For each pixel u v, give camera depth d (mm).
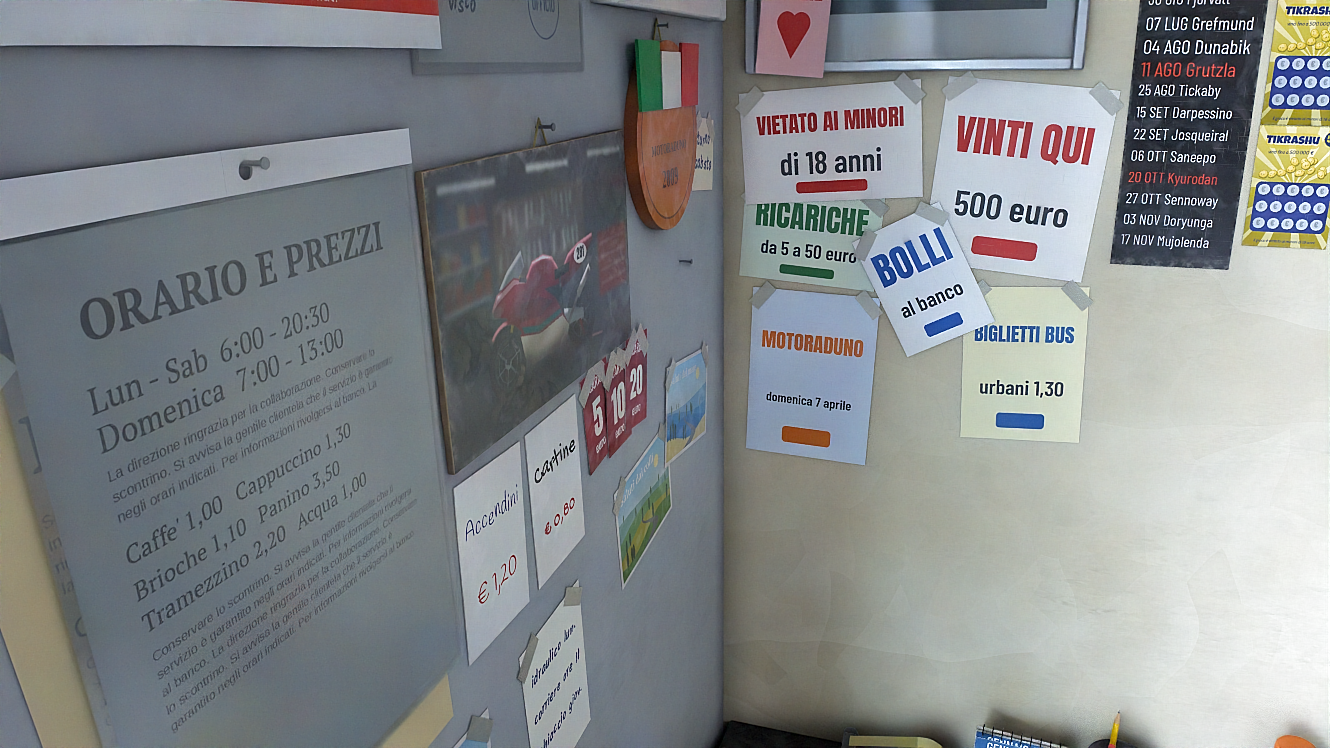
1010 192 956
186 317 343
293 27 381
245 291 371
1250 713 1039
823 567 1170
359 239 439
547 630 692
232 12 349
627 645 874
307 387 412
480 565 584
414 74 474
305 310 407
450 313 518
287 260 393
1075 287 963
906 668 1174
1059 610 1080
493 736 622
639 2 721
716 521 1162
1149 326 951
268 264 382
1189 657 1044
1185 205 903
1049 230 955
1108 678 1086
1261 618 1002
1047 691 1118
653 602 941
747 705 1277
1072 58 887
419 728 530
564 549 710
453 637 555
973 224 979
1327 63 824
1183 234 912
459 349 531
